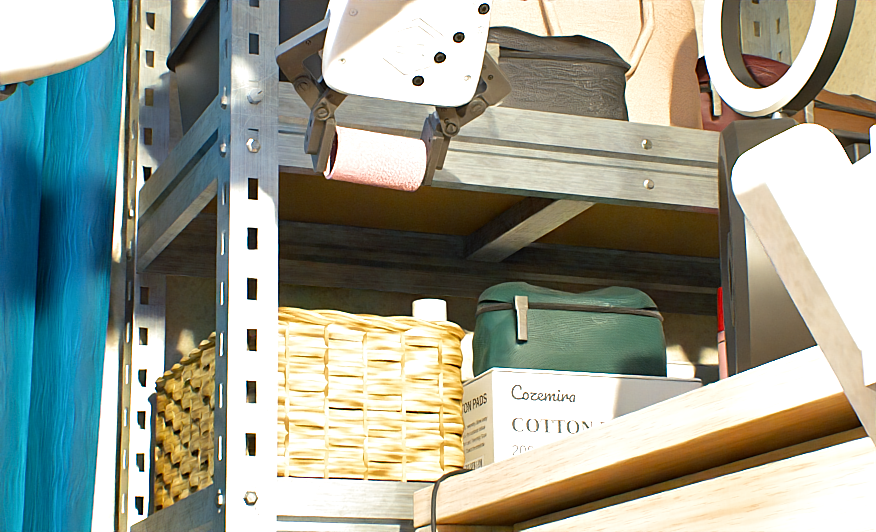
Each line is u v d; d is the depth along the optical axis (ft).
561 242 6.023
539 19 5.476
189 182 4.913
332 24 3.904
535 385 4.819
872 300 1.970
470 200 5.549
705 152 5.010
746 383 2.947
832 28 4.395
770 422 2.927
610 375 4.895
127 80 5.842
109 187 5.177
